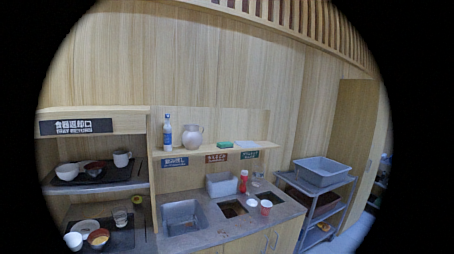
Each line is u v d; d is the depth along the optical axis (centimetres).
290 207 107.4
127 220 86.6
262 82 129.5
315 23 132.1
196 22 98.8
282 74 135.5
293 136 159.5
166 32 93.7
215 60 110.2
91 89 85.6
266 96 134.4
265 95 133.8
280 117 146.3
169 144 98.2
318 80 155.6
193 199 113.0
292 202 113.3
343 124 170.5
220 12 98.0
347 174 157.3
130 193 107.6
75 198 93.3
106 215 88.6
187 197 114.6
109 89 89.6
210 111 116.0
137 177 77.0
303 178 147.1
